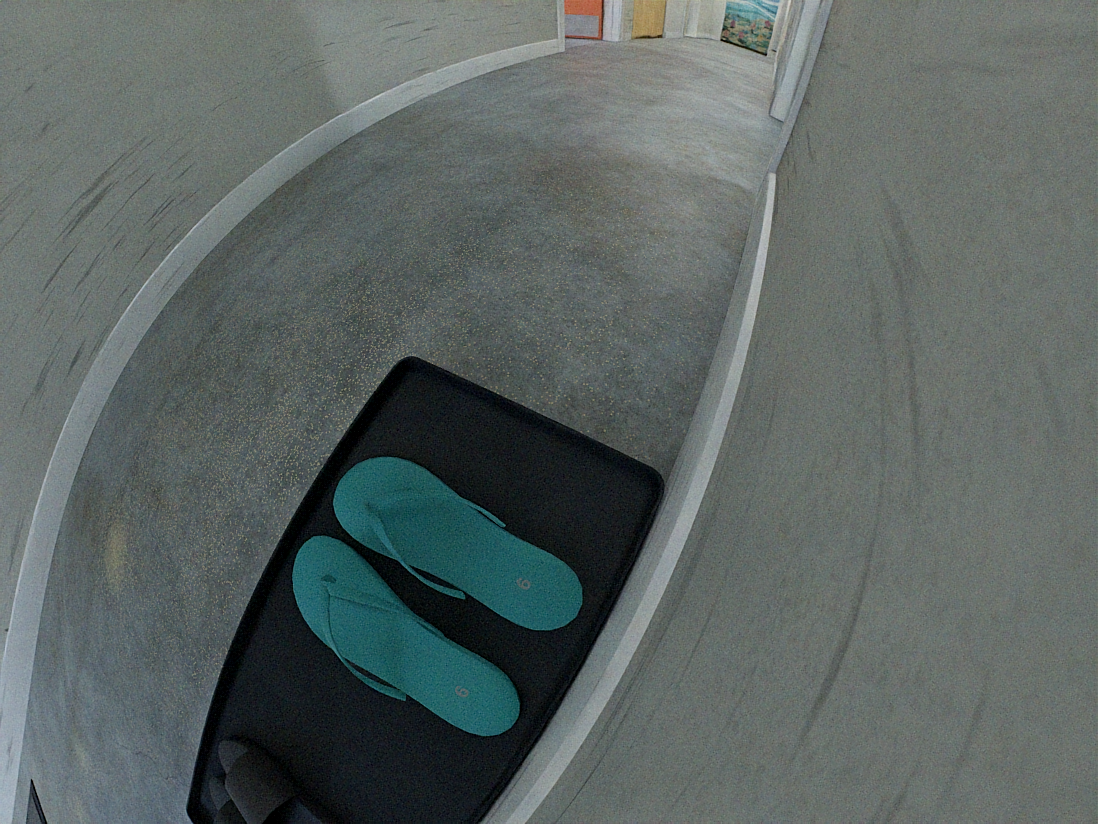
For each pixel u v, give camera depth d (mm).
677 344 397
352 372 399
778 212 335
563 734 188
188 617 281
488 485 337
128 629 258
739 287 382
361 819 202
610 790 108
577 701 206
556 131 649
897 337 74
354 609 282
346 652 265
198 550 316
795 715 56
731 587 130
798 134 299
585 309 420
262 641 276
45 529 263
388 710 257
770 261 308
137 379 443
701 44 2082
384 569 308
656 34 1861
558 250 465
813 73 229
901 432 64
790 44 511
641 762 105
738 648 99
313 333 429
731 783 57
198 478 353
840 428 98
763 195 426
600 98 775
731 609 120
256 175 583
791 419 144
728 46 2549
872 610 52
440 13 619
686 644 140
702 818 55
